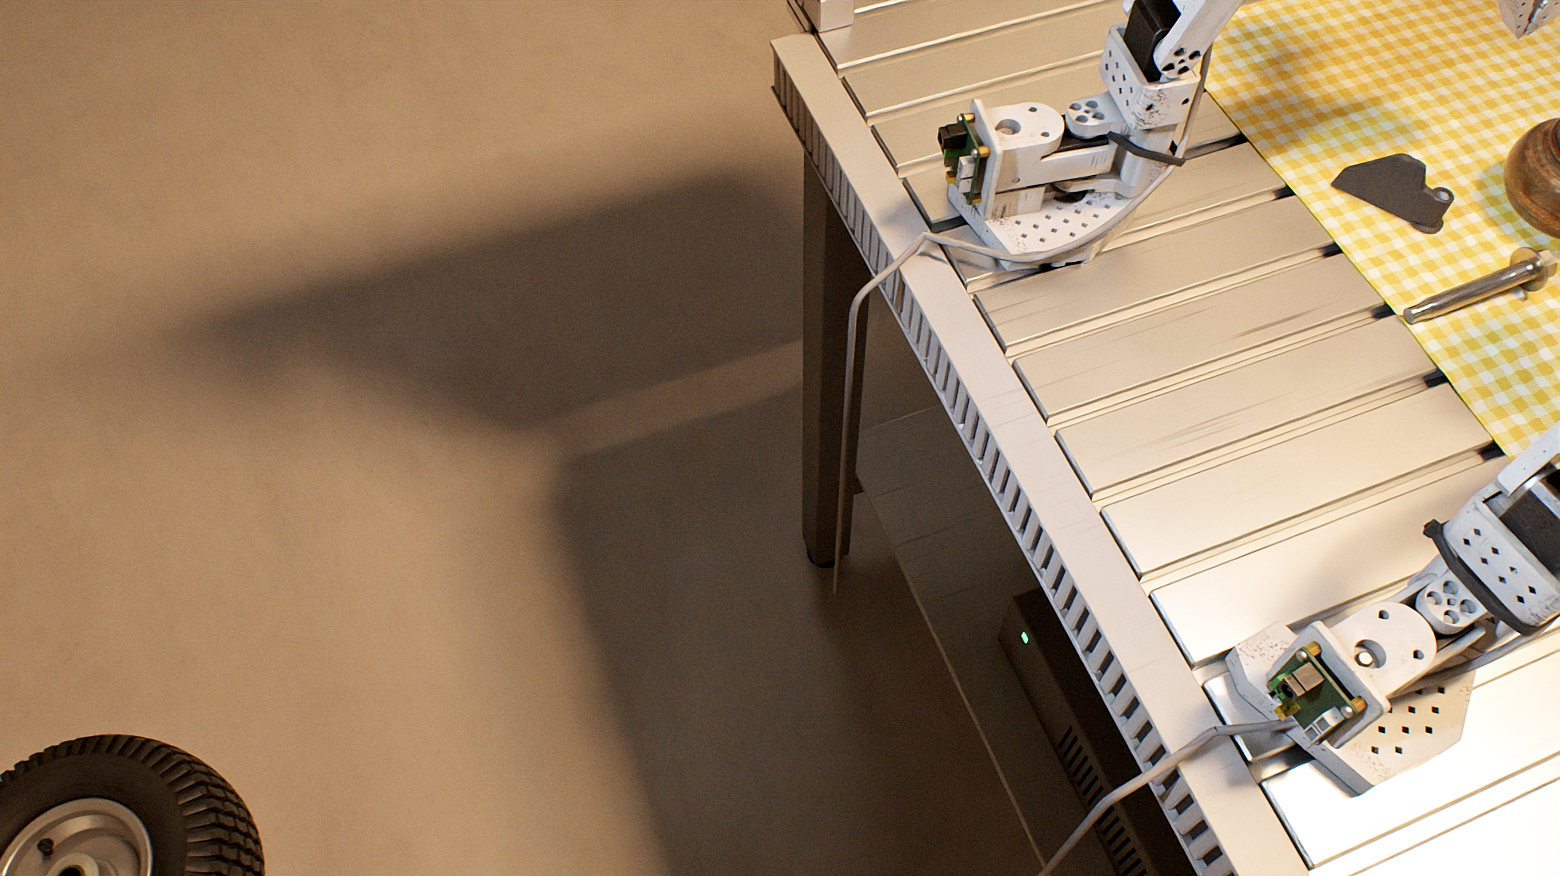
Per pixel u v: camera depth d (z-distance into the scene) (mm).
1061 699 1086
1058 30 794
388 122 1992
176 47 2111
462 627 1484
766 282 1789
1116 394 631
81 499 1591
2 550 1549
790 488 1591
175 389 1691
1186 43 578
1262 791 518
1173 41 577
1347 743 509
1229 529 584
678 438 1637
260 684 1444
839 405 1204
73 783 1223
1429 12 802
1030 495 600
